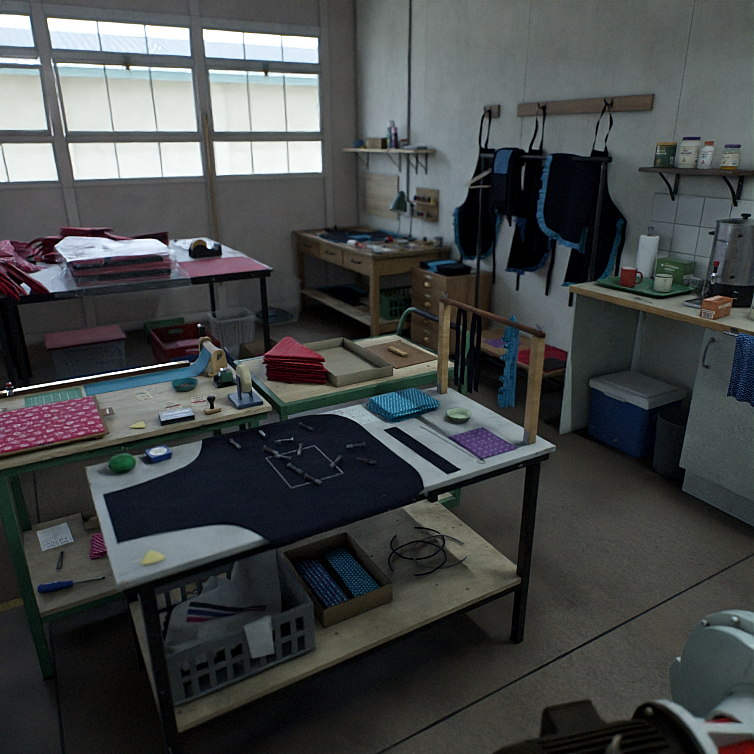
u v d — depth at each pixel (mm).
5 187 4932
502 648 2150
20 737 1839
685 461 2990
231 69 5491
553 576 2501
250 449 1907
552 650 2140
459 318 2126
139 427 1958
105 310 5593
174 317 5907
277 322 5991
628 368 3824
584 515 2904
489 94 4511
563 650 2140
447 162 5079
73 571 2144
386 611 1927
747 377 2533
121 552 1435
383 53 5601
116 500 1641
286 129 5894
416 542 2237
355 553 2157
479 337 2091
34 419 1976
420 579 2066
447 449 1902
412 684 2010
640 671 2054
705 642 1548
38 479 3238
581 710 1425
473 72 4617
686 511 2931
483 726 1865
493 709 1921
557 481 3193
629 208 3661
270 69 5653
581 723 1393
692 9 3133
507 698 1958
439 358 2273
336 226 6207
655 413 3338
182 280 3606
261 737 1835
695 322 2770
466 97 4734
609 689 1988
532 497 1962
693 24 3142
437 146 5157
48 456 1809
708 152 3035
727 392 2742
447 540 2266
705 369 2813
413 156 5483
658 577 2493
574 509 2952
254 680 1684
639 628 2234
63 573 2135
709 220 3244
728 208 3147
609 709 1918
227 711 1615
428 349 2742
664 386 3441
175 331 5591
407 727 1863
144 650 1785
